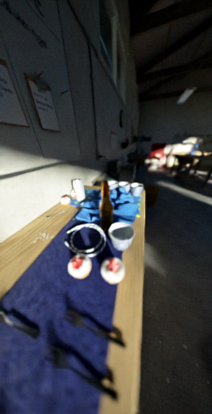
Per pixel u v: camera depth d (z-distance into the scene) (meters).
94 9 0.637
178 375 0.504
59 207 0.625
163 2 1.345
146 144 5.462
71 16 0.488
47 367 0.147
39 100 0.410
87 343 0.169
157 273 0.997
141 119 4.884
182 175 3.435
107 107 1.173
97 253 0.328
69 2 0.447
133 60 2.014
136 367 0.147
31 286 0.253
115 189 0.752
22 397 0.125
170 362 0.544
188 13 1.207
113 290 0.241
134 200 0.643
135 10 1.332
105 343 0.168
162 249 1.233
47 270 0.289
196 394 0.450
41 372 0.143
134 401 0.122
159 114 4.533
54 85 0.475
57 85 0.491
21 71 0.340
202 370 0.508
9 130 0.349
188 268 1.012
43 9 0.353
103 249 0.346
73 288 0.248
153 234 1.456
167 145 5.142
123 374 0.142
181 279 0.930
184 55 2.556
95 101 0.896
